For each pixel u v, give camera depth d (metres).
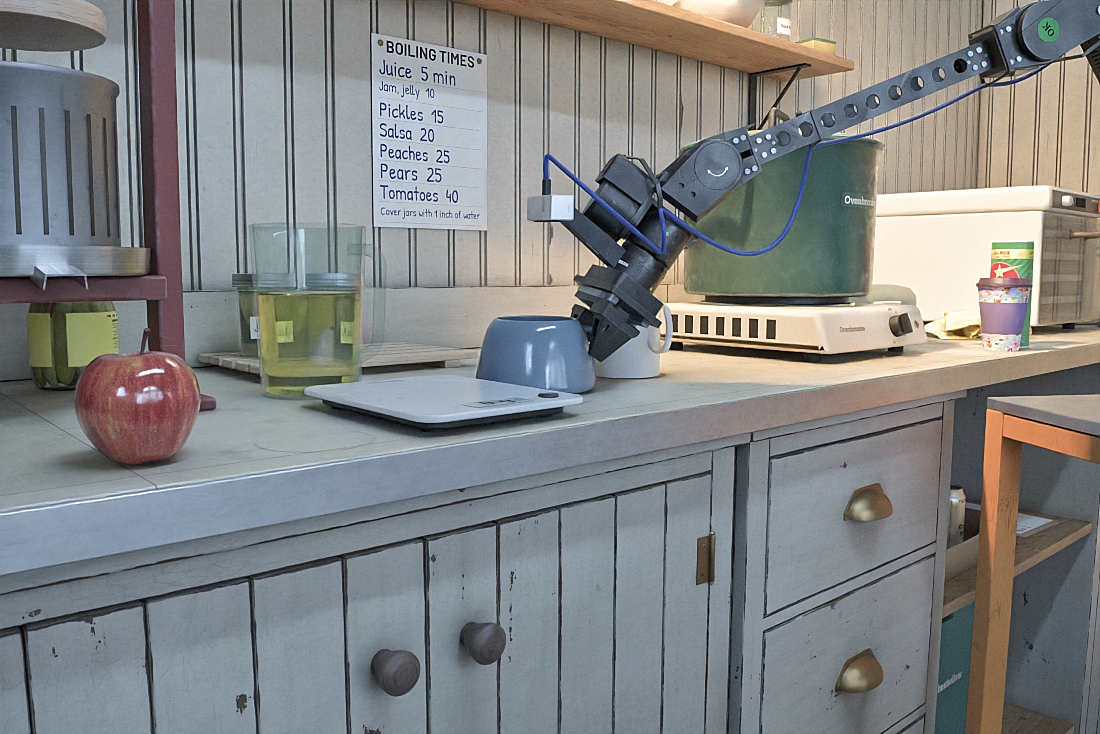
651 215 0.936
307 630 0.629
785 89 1.808
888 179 2.278
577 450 0.739
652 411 0.802
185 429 0.574
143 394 0.547
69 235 0.711
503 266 1.478
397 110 1.320
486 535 0.729
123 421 0.545
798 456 1.021
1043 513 1.845
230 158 1.165
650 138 1.684
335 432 0.694
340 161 1.269
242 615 0.596
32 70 0.679
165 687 0.565
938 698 1.661
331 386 0.830
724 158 0.910
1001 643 1.209
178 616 0.567
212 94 1.142
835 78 2.083
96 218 0.733
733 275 1.303
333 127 1.261
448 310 1.391
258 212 1.196
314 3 1.223
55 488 0.511
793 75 1.791
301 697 0.629
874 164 1.310
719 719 0.964
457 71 1.384
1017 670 1.907
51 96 0.692
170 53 0.801
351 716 0.658
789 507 1.017
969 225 1.841
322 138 1.248
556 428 0.725
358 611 0.655
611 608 0.835
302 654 0.627
